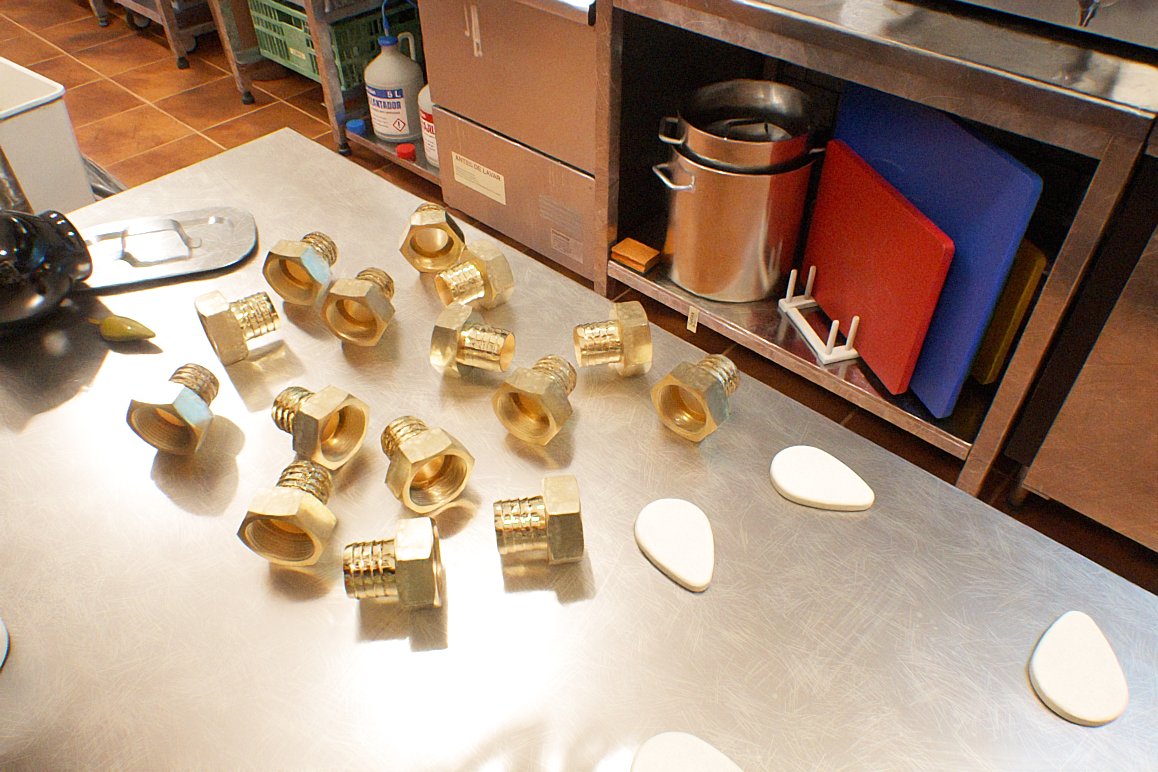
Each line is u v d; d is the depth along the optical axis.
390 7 2.857
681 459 0.599
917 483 0.582
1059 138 1.205
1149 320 1.247
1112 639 0.496
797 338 1.803
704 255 1.823
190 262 0.766
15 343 0.695
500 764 0.447
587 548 0.544
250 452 0.606
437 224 0.732
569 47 1.815
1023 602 0.514
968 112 1.273
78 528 0.557
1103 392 1.351
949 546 0.544
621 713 0.465
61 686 0.477
